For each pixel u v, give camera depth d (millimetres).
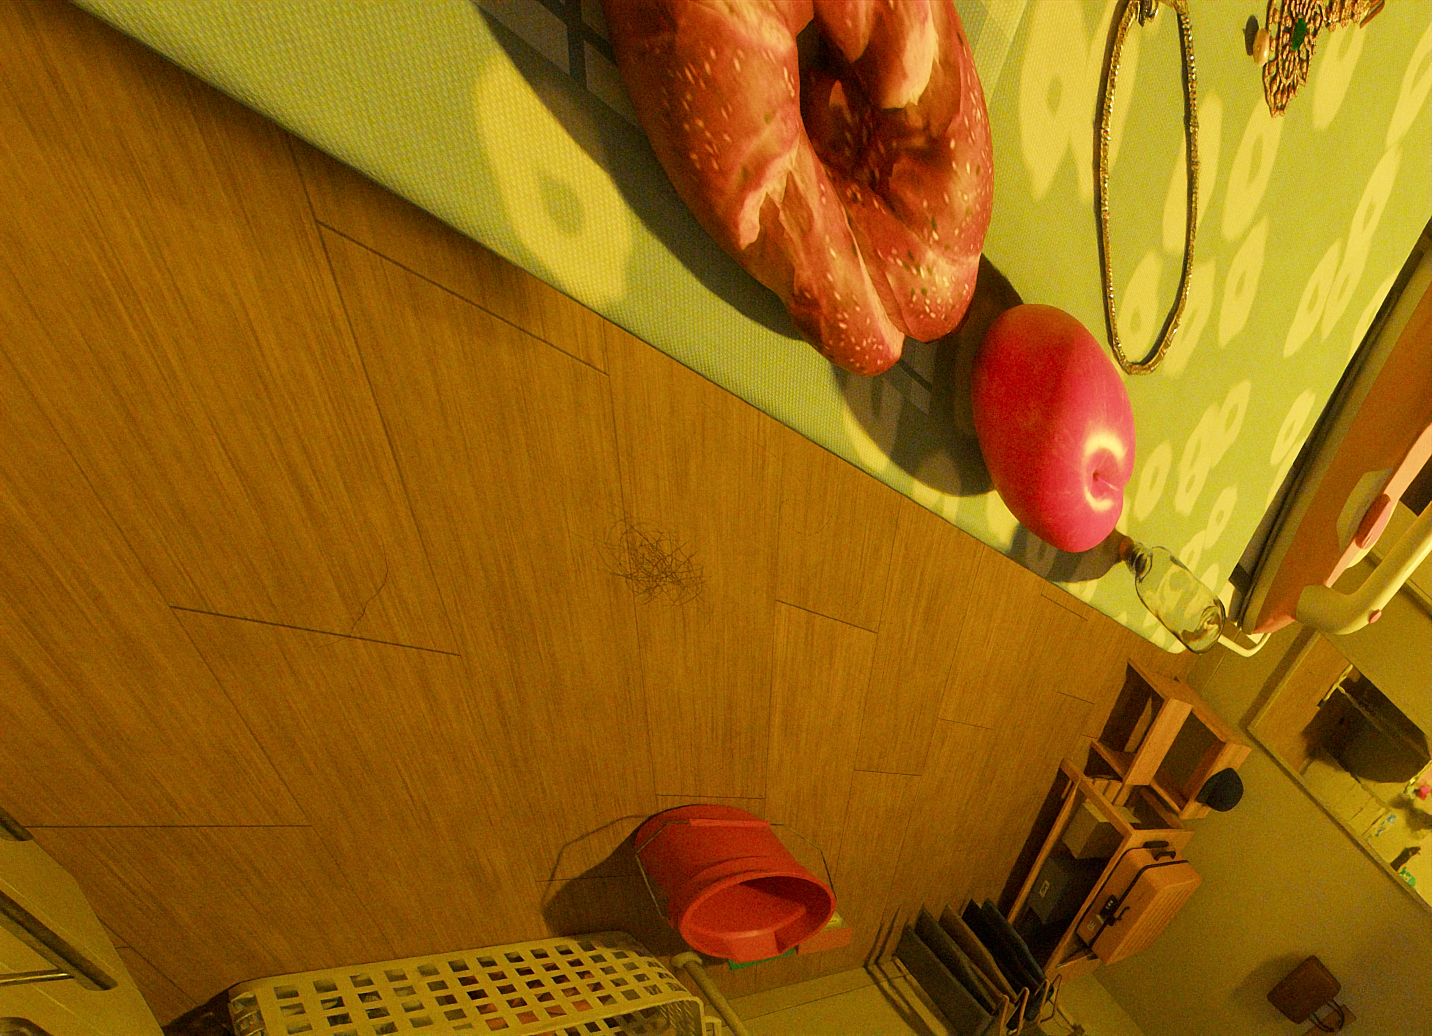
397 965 898
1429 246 499
